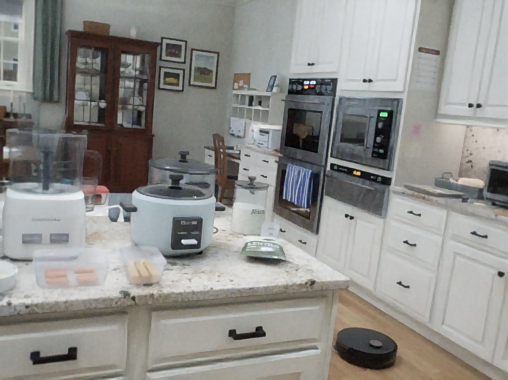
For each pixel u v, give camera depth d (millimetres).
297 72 4591
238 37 7361
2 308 1020
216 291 1222
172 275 1279
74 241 1307
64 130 6311
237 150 6591
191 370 1255
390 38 3472
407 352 3028
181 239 1373
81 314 1127
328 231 4110
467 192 3252
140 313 1187
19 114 6508
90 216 1788
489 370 2830
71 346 1110
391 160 3434
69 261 1306
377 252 3558
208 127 7681
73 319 1107
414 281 3230
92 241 1497
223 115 7747
